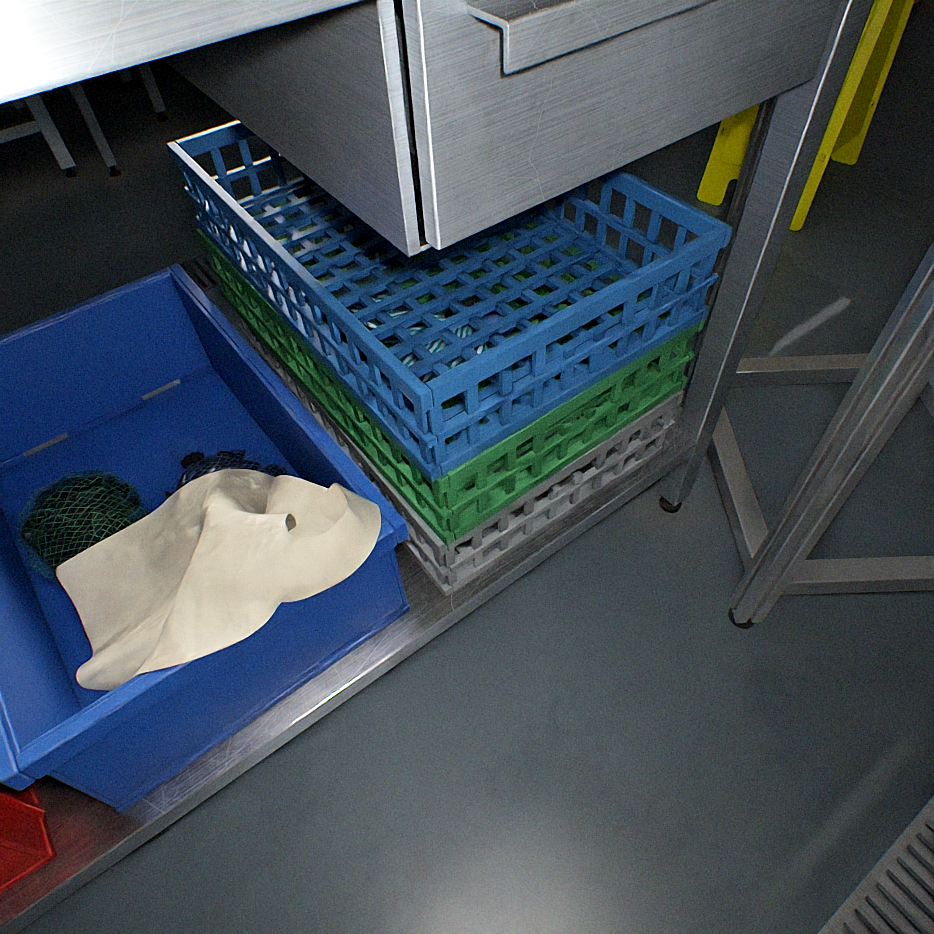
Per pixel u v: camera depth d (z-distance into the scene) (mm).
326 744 930
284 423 838
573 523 904
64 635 819
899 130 1955
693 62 469
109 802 676
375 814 872
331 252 1104
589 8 347
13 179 1995
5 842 611
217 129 891
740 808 859
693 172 1855
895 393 627
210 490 770
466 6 342
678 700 948
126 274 1662
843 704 935
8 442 970
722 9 454
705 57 473
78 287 1636
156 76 2439
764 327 1438
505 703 956
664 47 443
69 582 809
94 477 902
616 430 838
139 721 623
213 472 841
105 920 811
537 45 342
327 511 689
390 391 651
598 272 837
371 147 411
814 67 561
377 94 374
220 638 600
